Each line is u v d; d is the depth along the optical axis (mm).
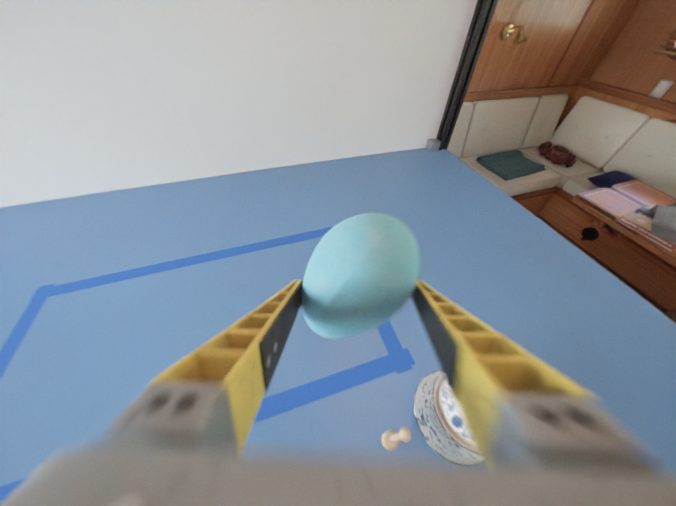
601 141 1869
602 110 1846
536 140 2104
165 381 65
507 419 53
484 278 536
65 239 594
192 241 597
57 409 354
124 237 602
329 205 706
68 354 408
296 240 605
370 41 671
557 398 54
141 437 51
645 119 1653
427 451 331
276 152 812
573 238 1872
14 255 555
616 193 1101
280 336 101
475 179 820
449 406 304
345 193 749
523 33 1435
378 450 331
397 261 113
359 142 878
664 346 436
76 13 481
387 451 331
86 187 710
